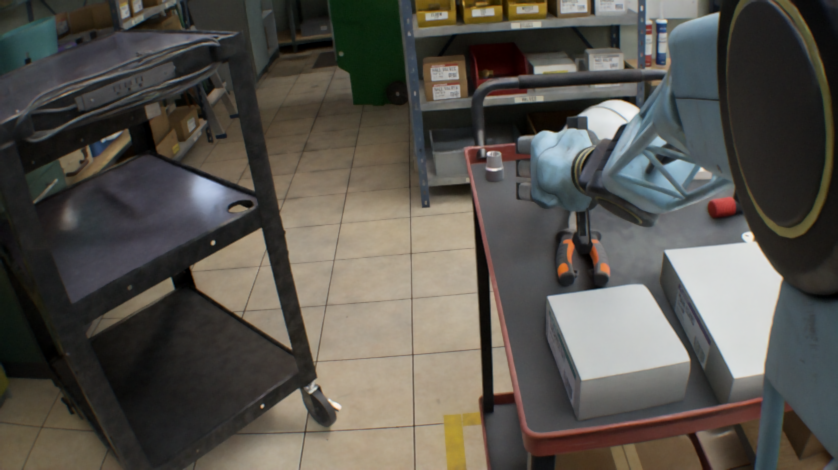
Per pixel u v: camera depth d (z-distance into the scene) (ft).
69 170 7.072
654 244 2.831
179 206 4.719
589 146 2.328
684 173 1.722
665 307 2.413
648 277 2.607
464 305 6.987
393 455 5.171
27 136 3.000
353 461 5.141
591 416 1.944
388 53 12.914
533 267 2.767
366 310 7.068
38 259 3.283
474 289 7.240
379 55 12.981
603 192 1.961
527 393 2.090
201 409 4.914
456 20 8.280
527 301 2.552
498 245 2.958
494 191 3.460
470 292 7.197
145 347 5.700
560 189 2.437
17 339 5.936
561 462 3.398
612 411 1.943
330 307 7.176
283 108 14.125
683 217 3.021
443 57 8.488
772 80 0.530
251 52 15.592
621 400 1.923
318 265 8.006
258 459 5.210
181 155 10.828
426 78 8.366
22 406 5.825
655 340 1.983
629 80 3.751
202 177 5.187
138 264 3.977
